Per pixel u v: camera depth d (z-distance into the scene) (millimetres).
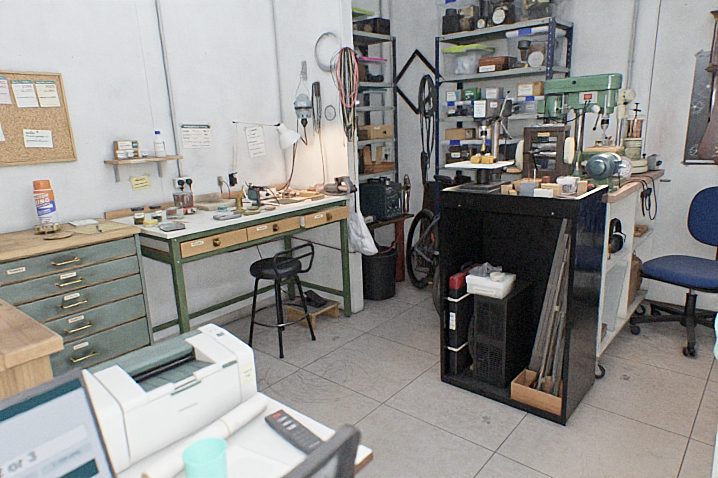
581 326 2267
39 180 2489
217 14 3225
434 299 3194
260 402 1144
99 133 2761
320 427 1099
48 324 2253
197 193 3263
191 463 857
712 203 3069
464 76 3789
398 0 4478
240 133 3465
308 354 3035
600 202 2261
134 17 2834
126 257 2493
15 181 2493
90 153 2738
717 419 2279
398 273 4273
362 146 4490
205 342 1196
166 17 2973
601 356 2872
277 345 3176
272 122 3669
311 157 3606
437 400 2491
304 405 2497
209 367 1103
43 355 1232
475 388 2530
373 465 2050
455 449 2127
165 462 950
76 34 2623
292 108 3631
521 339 2609
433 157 4568
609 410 2364
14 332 1299
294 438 1039
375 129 4075
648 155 3455
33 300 2451
